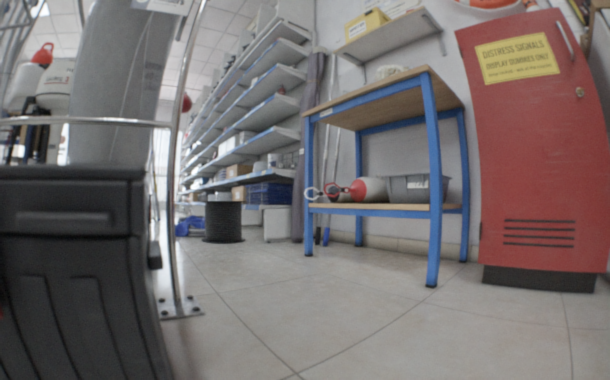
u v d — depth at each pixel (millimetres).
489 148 631
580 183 374
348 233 1649
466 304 539
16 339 58
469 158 999
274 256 1246
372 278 865
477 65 624
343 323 522
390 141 1386
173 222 538
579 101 341
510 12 658
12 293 70
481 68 613
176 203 5898
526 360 235
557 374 158
